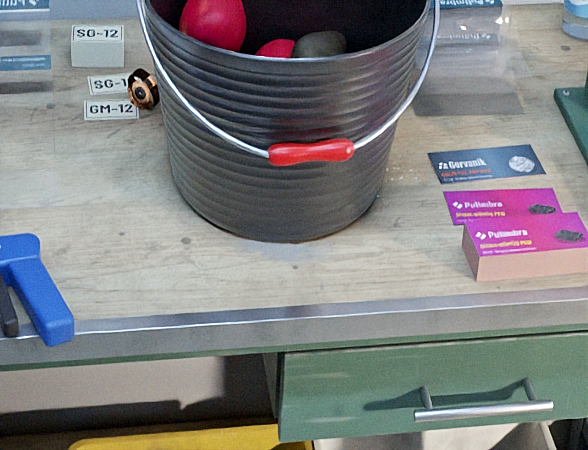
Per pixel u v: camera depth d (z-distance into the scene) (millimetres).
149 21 1547
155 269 1566
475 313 1555
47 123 1767
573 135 1810
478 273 1577
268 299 1539
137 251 1588
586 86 1860
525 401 1634
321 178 1559
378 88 1522
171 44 1507
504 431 2224
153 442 2118
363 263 1596
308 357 1595
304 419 1641
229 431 2138
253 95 1482
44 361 1490
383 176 1724
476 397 1668
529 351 1645
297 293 1550
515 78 1913
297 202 1572
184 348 1513
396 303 1546
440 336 1611
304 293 1551
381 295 1556
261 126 1505
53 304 1467
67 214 1631
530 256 1580
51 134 1750
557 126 1831
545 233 1605
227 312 1518
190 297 1534
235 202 1582
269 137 1513
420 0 1621
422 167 1744
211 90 1499
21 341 1472
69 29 1941
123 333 1489
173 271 1566
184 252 1592
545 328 1631
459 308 1548
